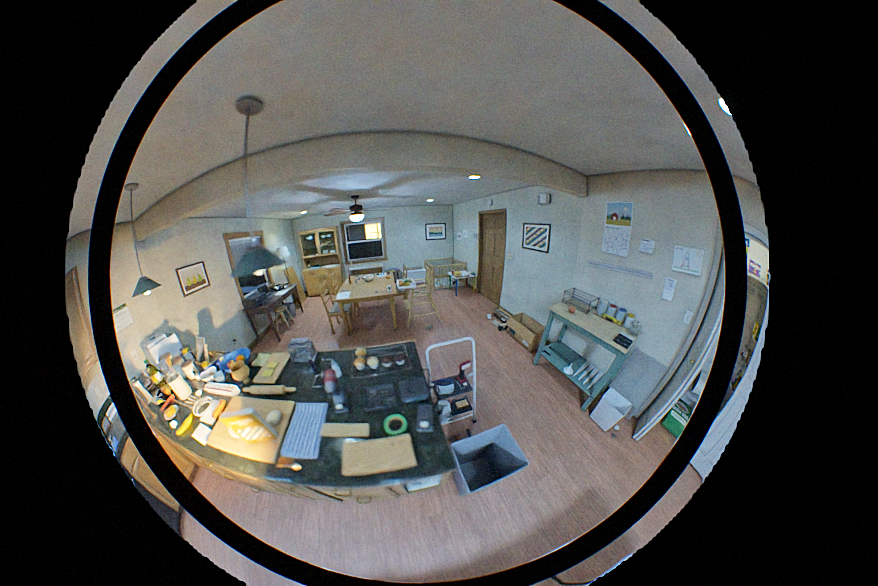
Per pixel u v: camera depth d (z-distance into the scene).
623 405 0.716
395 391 0.837
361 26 0.177
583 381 1.165
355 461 0.437
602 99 0.284
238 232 2.152
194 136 0.275
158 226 0.502
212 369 0.694
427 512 0.559
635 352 0.854
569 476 0.538
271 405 0.622
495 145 0.986
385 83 0.442
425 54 0.308
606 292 1.241
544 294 2.177
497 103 0.549
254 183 0.736
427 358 1.186
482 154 0.992
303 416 0.622
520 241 2.573
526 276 2.535
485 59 0.306
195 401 0.436
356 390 0.835
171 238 0.866
